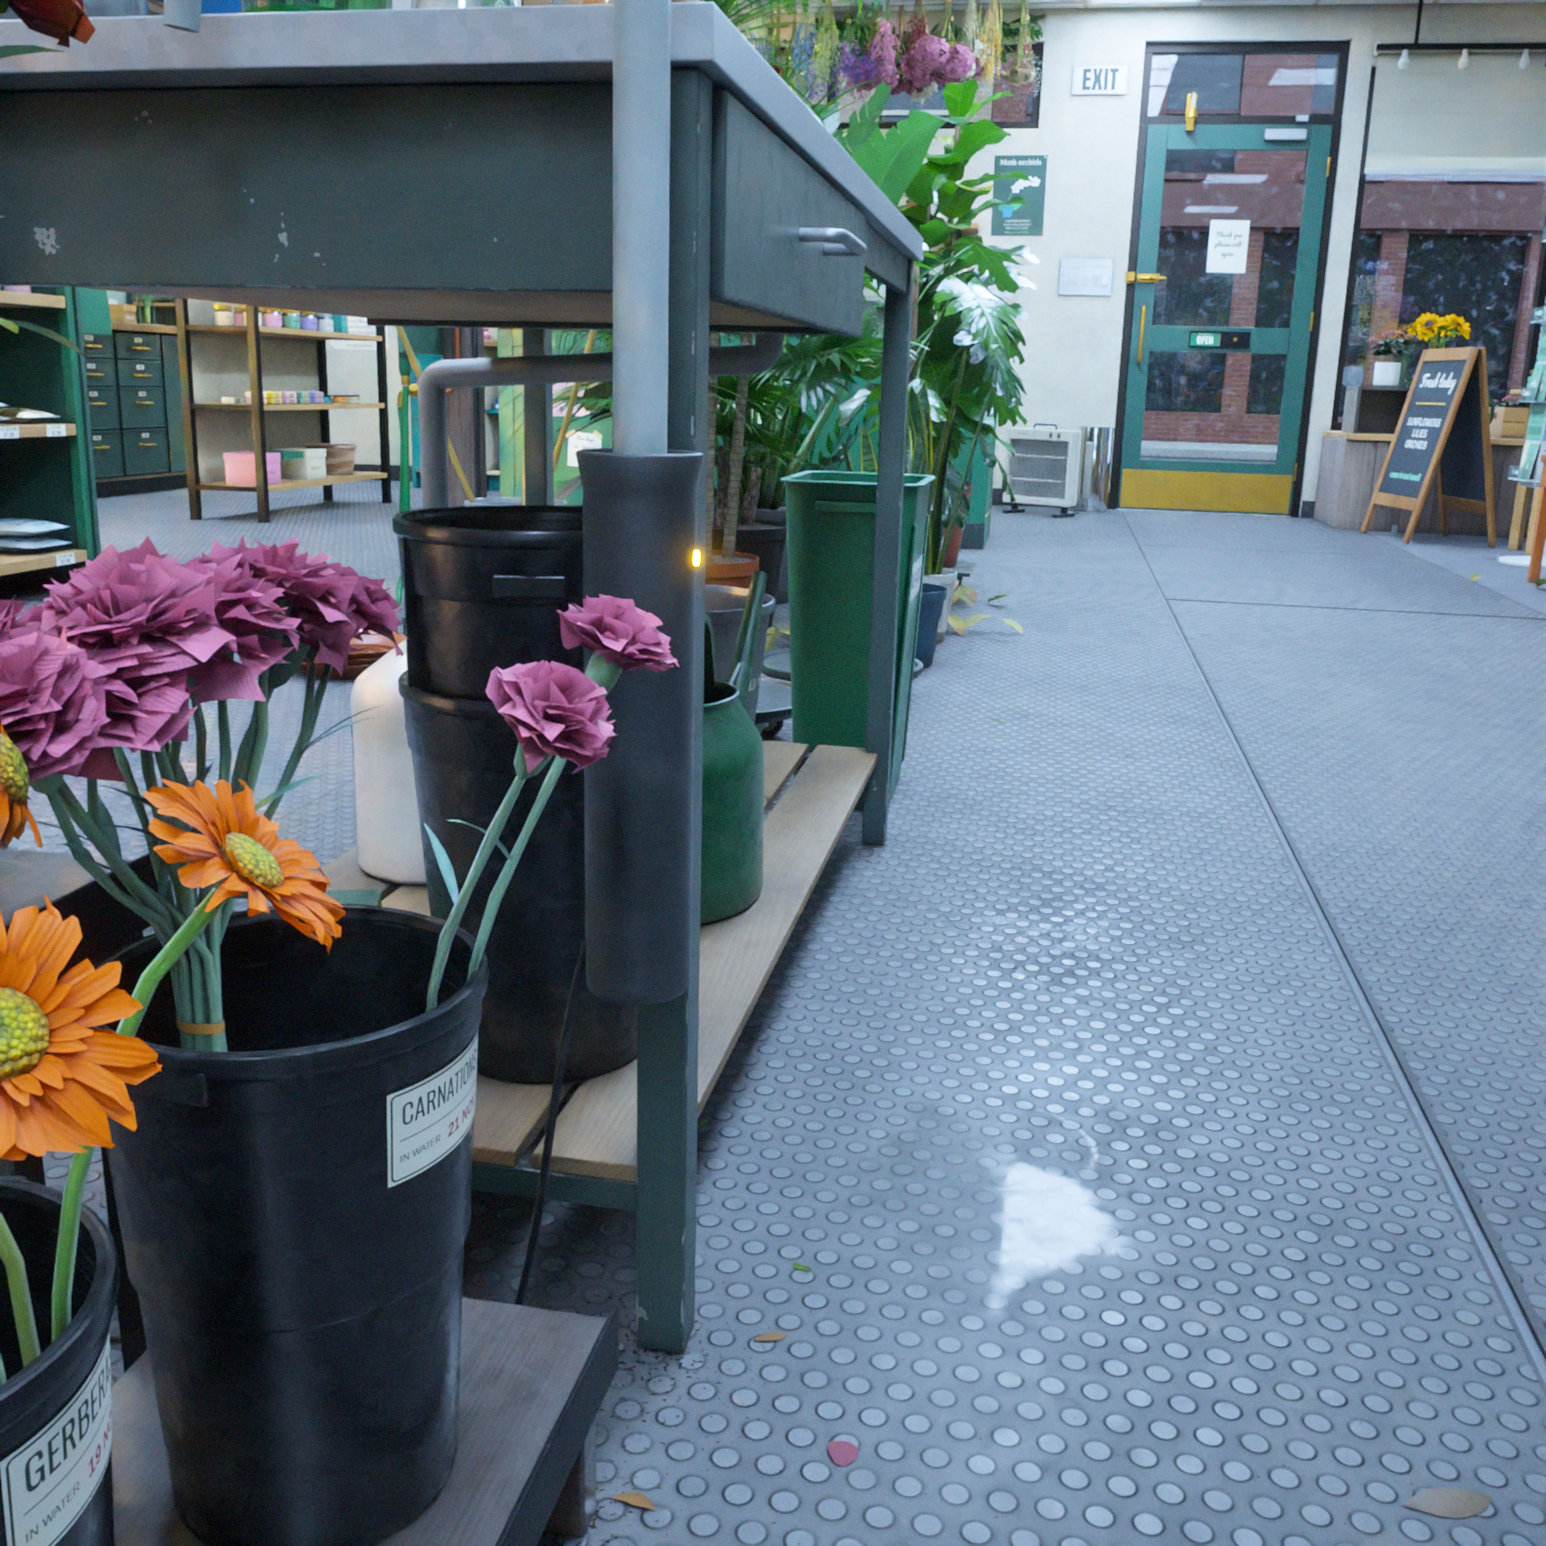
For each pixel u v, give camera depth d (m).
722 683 1.526
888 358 1.993
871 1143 1.306
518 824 1.031
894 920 1.857
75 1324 0.456
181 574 0.587
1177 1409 0.971
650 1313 1.009
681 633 0.816
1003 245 8.415
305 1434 0.650
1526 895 2.000
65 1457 0.456
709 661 1.519
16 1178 0.536
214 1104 0.591
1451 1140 1.327
